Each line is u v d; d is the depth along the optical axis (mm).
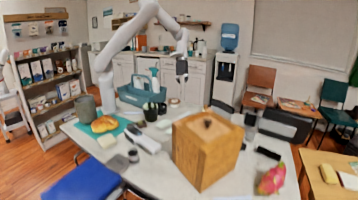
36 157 1304
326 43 1571
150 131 754
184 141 453
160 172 516
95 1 3300
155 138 703
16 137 1537
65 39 1706
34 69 1237
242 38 2105
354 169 477
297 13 1661
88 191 371
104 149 608
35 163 1224
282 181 378
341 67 1537
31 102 1338
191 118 525
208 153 371
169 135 728
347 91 1421
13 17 1048
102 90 836
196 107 1011
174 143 518
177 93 2277
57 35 1591
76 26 3403
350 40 1370
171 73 2218
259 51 2113
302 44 1760
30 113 1270
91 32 3714
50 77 1422
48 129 1475
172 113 933
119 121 826
